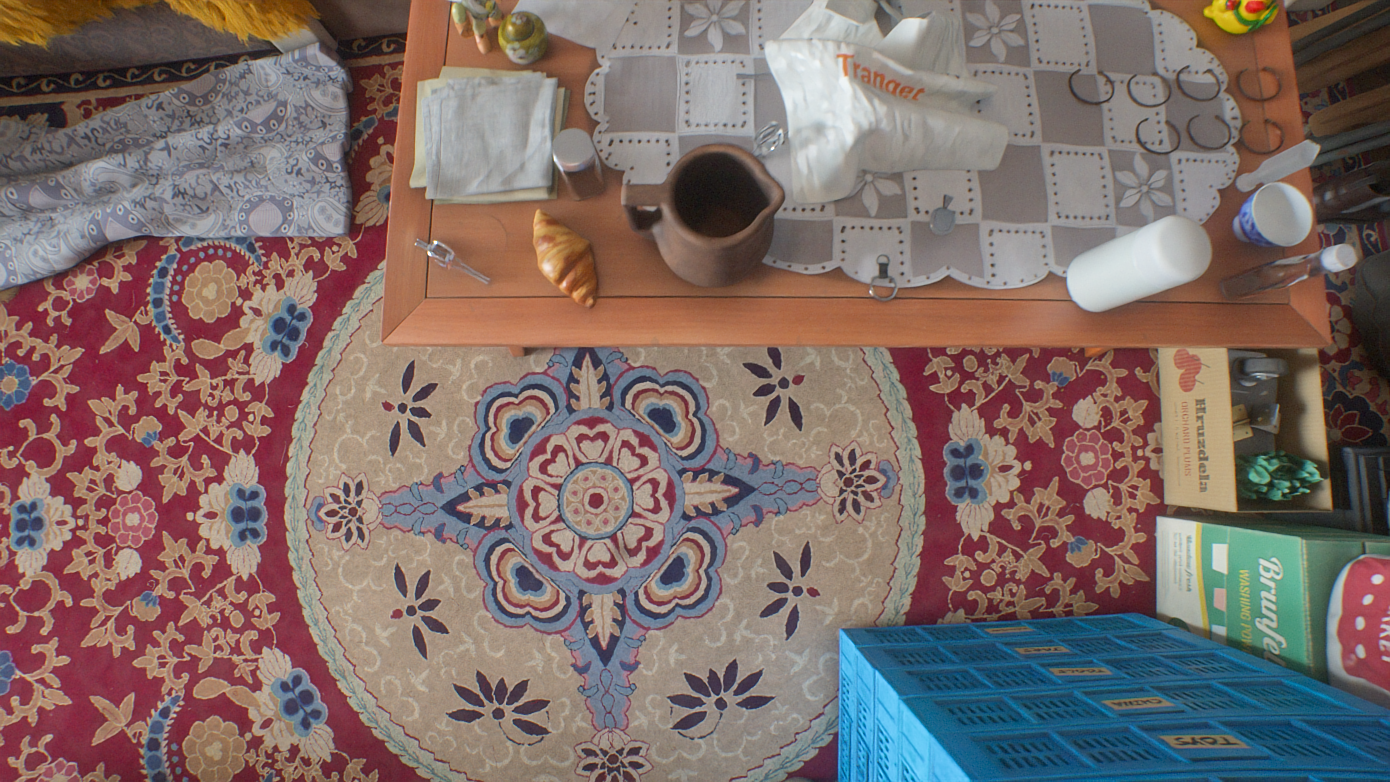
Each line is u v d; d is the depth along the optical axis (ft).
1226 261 2.844
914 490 4.345
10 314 4.461
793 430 4.390
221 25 3.798
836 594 4.264
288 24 3.635
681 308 2.802
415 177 2.816
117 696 4.144
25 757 4.095
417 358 4.435
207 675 4.167
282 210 4.470
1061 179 2.868
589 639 4.223
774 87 2.917
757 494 4.340
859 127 2.638
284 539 4.283
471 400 4.403
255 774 4.091
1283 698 2.773
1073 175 2.870
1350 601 2.983
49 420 4.368
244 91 4.583
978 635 3.987
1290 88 2.950
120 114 4.370
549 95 2.846
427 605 4.241
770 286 2.817
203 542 4.275
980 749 2.436
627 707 4.171
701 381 4.425
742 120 2.897
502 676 4.189
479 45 2.908
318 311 4.471
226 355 4.431
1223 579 3.683
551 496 4.332
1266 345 2.797
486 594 4.253
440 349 4.443
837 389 4.422
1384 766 2.181
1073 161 2.881
